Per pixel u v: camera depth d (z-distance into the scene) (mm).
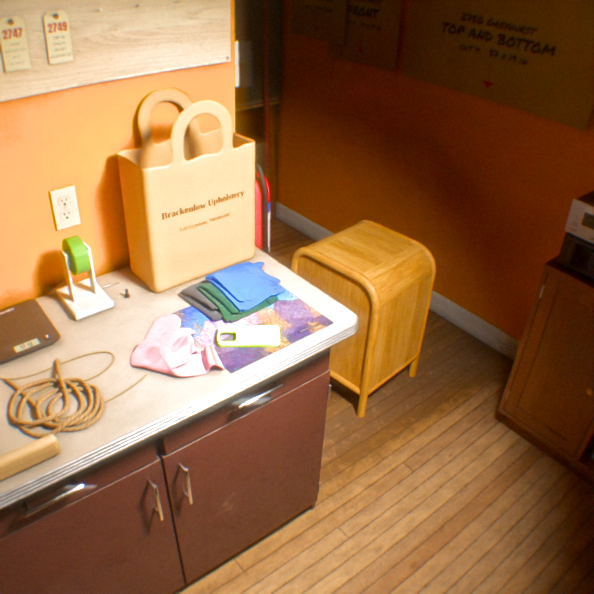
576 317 1880
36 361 1306
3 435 1110
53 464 1058
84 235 1546
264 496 1703
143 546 1437
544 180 2276
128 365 1309
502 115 2325
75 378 1243
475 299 2794
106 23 1298
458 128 2527
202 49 1495
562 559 1819
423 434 2313
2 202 1351
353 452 2230
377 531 1928
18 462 1016
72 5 1226
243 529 1719
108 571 1392
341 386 2546
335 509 2004
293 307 1520
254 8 3023
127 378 1273
